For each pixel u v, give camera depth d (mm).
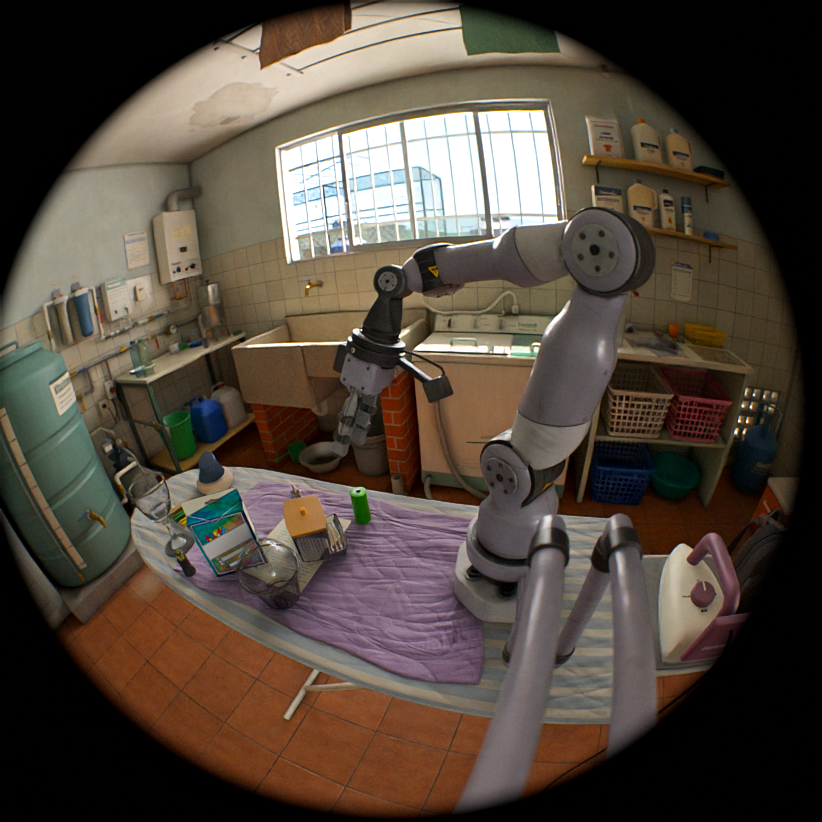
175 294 2355
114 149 1312
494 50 613
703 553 338
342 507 654
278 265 2349
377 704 946
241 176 2122
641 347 1405
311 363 1857
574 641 226
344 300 2294
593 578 194
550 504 361
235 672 1043
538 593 135
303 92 1511
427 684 332
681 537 1350
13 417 875
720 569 271
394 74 1421
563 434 287
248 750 728
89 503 1284
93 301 1737
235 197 2218
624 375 1830
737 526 1251
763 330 1283
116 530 1454
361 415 487
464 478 1959
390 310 391
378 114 1649
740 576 786
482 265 306
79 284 1600
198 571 507
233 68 1009
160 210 2090
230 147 2031
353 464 2387
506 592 385
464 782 626
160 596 1364
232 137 1965
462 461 1919
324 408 2402
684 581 344
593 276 213
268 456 2396
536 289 1837
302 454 2379
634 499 1693
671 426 1469
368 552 546
